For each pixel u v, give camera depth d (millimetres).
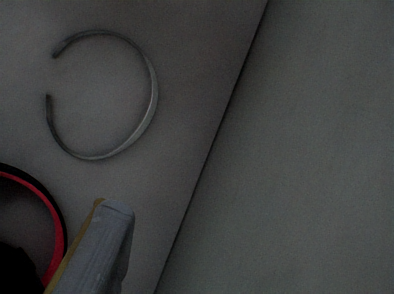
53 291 98
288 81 209
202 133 245
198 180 253
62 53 208
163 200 243
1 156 205
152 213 242
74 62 211
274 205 188
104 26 213
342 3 193
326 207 163
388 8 168
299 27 215
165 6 224
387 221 139
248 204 204
